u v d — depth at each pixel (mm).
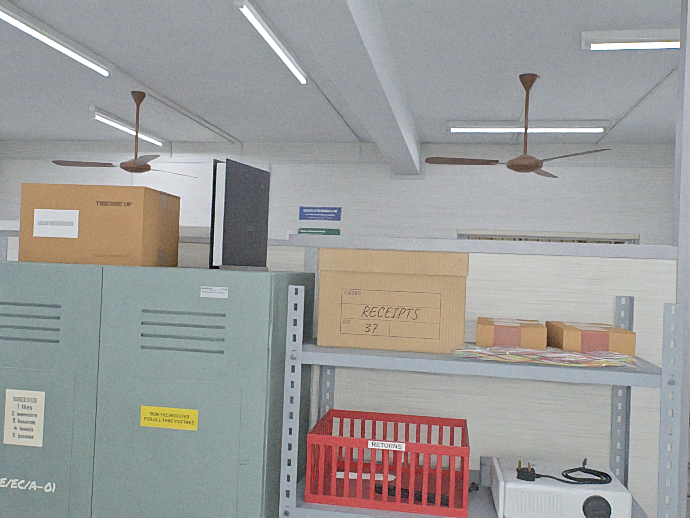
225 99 4770
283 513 1580
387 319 1663
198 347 1594
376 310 1669
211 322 1589
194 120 5489
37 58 3973
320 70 3968
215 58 3820
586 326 1704
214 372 1586
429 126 5388
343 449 2026
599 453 1893
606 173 5822
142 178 6612
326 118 5247
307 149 6312
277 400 1661
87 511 1638
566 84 4060
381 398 2008
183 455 1594
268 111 5088
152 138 6205
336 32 2486
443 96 4446
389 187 6164
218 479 1577
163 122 5660
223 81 4298
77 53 3705
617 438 1870
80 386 1648
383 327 1665
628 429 1836
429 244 1986
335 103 4754
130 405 1623
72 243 1790
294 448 1578
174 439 1599
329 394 2020
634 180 5780
